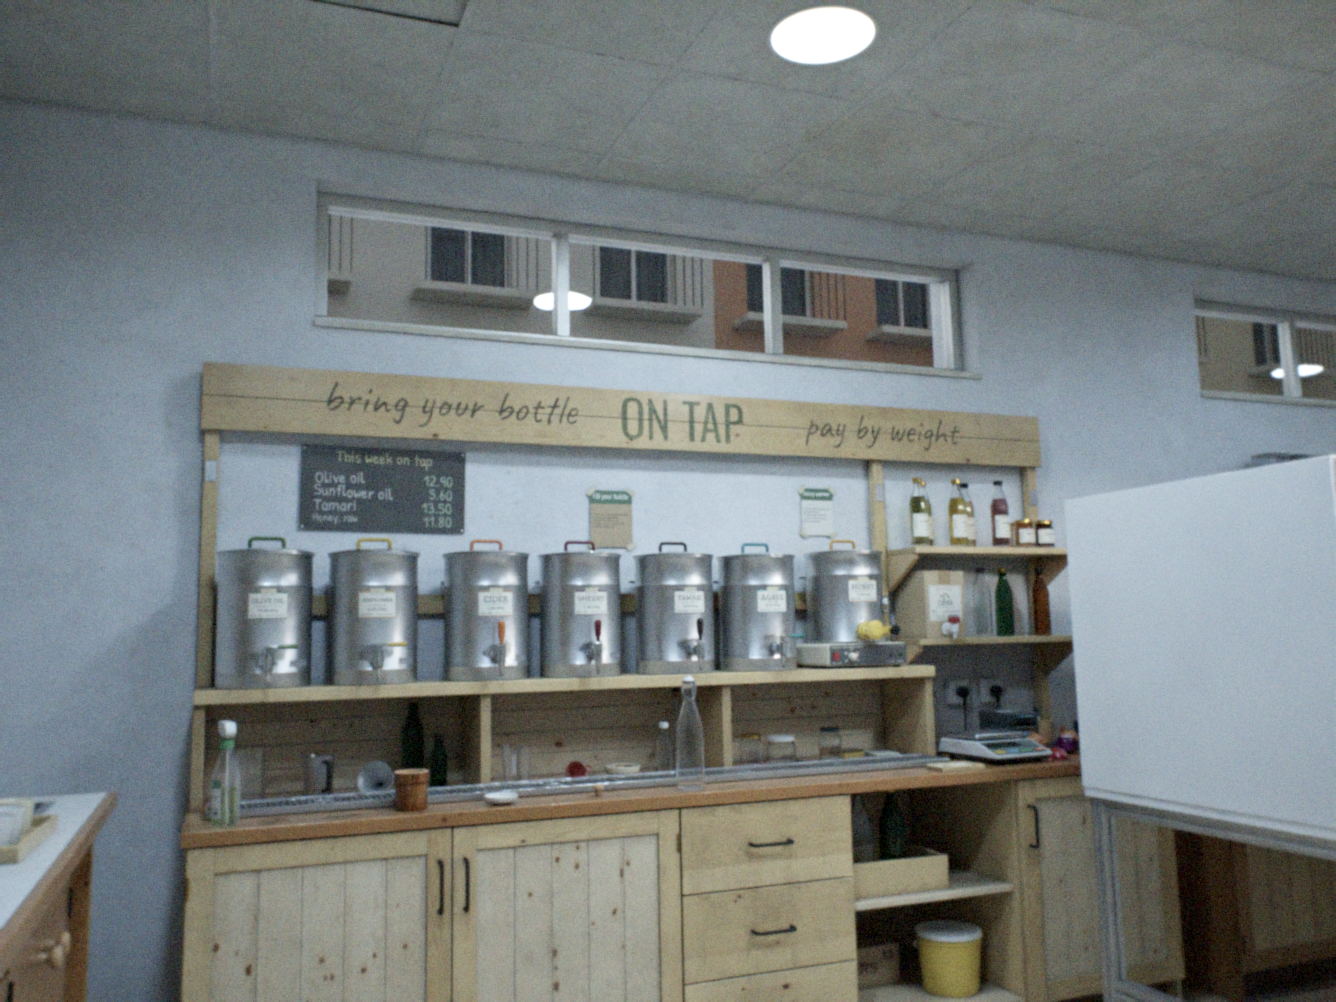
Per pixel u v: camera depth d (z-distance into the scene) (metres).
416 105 3.268
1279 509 2.684
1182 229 4.421
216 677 2.998
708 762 3.531
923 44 2.983
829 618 3.674
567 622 3.304
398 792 2.817
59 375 3.137
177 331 3.267
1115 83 3.219
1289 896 3.711
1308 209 4.237
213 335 3.303
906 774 3.330
